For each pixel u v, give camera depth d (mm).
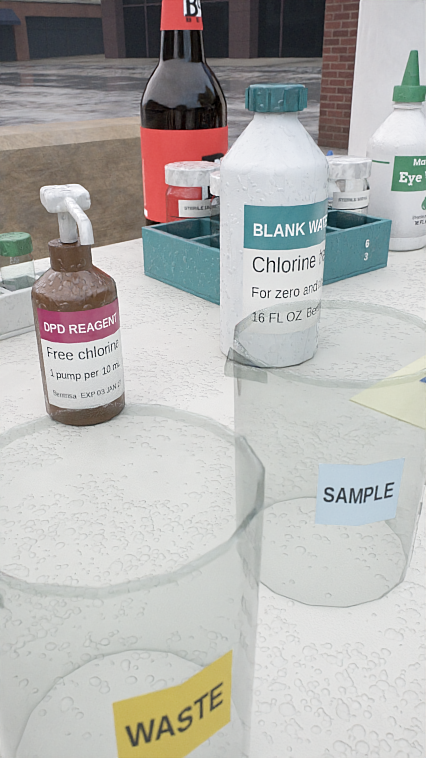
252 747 197
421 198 660
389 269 628
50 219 1136
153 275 606
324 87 6983
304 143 387
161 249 584
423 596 251
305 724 204
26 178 1091
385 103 786
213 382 416
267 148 381
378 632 236
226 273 422
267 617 243
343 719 205
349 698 212
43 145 1096
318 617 243
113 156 1184
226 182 397
